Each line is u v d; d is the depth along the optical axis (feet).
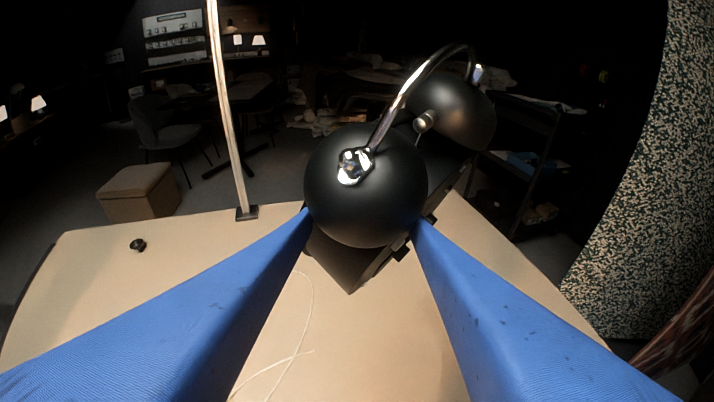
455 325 0.172
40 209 5.785
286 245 0.252
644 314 2.432
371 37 16.049
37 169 7.162
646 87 3.241
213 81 7.862
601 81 3.966
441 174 0.366
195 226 2.118
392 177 0.267
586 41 4.287
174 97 7.475
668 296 2.154
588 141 4.895
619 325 2.678
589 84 4.547
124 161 8.747
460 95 0.341
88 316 1.253
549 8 4.907
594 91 4.225
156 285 1.560
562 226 5.345
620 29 3.379
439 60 0.229
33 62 9.747
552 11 4.860
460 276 0.189
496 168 8.042
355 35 16.622
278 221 2.229
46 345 0.978
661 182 1.670
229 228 2.120
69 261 1.604
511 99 3.986
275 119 13.144
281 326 1.409
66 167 8.435
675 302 2.138
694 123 1.239
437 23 9.476
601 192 4.743
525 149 5.584
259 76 9.538
